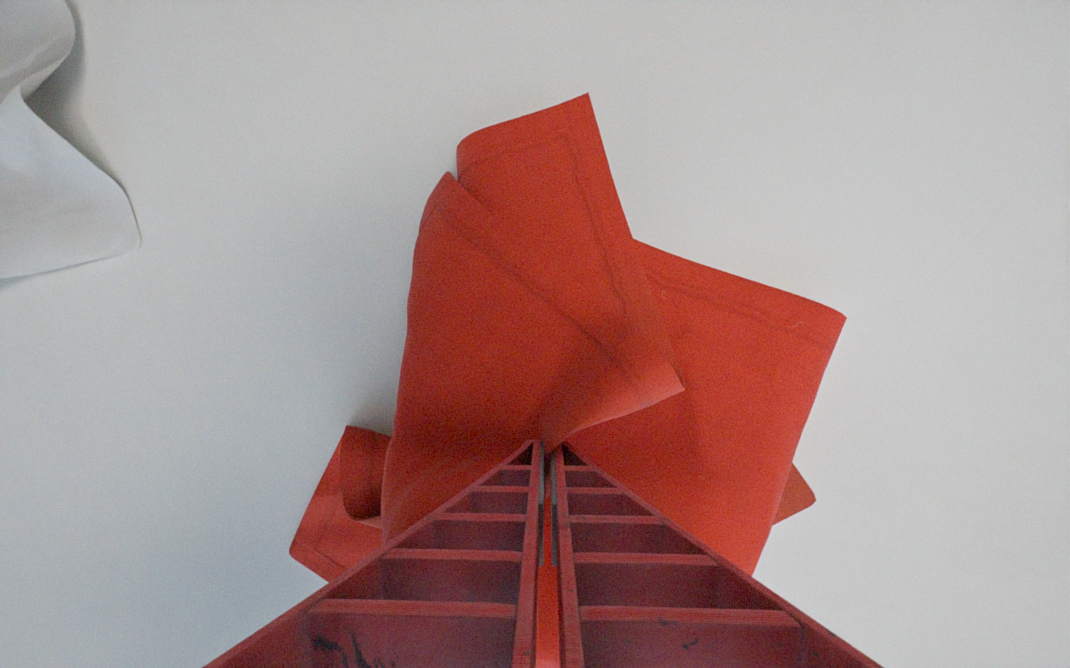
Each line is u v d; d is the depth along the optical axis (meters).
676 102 0.144
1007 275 0.131
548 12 0.149
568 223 0.151
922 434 0.140
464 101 0.158
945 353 0.137
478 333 0.146
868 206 0.137
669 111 0.145
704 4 0.140
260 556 0.198
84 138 0.193
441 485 0.130
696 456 0.137
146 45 0.182
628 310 0.149
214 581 0.205
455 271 0.146
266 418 0.189
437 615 0.058
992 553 0.140
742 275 0.146
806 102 0.137
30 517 0.224
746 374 0.133
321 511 0.187
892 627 0.148
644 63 0.145
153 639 0.216
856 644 0.151
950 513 0.141
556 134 0.150
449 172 0.157
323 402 0.183
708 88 0.142
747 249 0.145
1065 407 0.132
